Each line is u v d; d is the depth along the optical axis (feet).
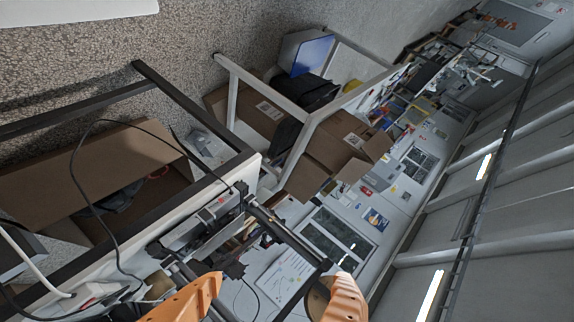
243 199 2.904
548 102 18.497
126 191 3.791
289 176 4.953
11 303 1.656
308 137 3.699
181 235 2.277
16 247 1.762
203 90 4.640
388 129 22.320
